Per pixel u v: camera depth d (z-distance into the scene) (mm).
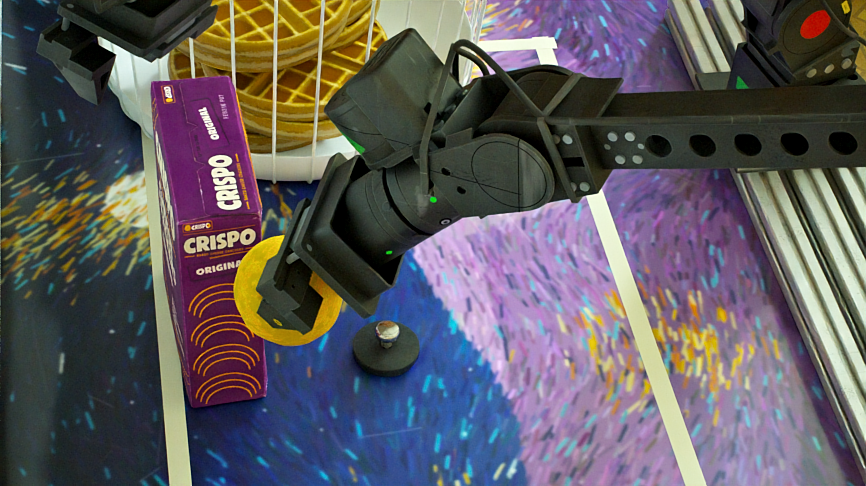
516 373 1403
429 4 1706
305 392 1373
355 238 1082
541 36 1723
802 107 906
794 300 1469
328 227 1064
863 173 1565
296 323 1072
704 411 1389
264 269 1075
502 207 1003
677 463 1349
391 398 1375
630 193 1568
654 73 1694
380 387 1382
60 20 1173
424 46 1033
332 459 1327
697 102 947
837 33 1484
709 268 1506
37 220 1488
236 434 1338
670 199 1566
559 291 1473
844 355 1410
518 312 1452
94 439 1324
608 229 1532
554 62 1695
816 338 1421
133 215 1501
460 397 1381
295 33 1458
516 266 1491
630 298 1473
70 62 1156
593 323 1449
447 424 1360
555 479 1329
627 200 1561
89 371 1372
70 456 1311
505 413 1373
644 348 1433
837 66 1517
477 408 1374
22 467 1301
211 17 1252
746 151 945
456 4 1668
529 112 972
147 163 1549
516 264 1492
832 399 1397
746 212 1561
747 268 1510
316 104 1431
